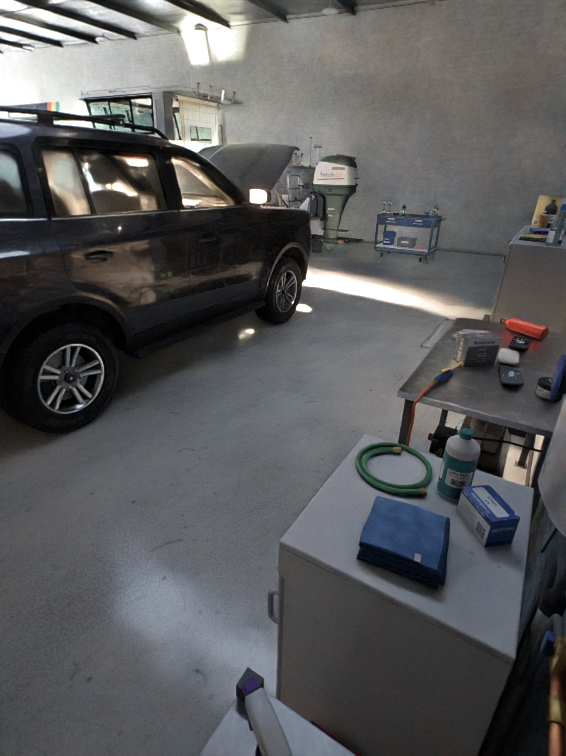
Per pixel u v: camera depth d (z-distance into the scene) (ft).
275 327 16.893
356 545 3.606
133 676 5.259
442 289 22.912
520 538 3.718
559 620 2.567
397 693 3.535
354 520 3.862
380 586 3.257
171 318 11.752
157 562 6.758
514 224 31.339
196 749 4.622
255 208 13.954
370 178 35.416
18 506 7.808
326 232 29.469
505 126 29.601
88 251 9.067
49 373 9.289
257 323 17.287
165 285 11.159
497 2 27.613
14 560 6.752
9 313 7.986
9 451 9.286
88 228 9.108
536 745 3.001
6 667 5.335
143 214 10.279
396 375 13.127
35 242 8.208
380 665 3.521
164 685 5.174
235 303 14.180
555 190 29.424
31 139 8.189
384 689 3.604
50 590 6.290
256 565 6.741
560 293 8.728
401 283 23.974
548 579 3.127
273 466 8.985
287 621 3.992
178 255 11.285
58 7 35.706
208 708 4.965
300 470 8.884
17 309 8.079
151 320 11.120
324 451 9.501
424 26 29.988
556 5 26.293
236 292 13.976
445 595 3.202
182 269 11.535
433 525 3.588
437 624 3.040
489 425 7.051
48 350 8.910
